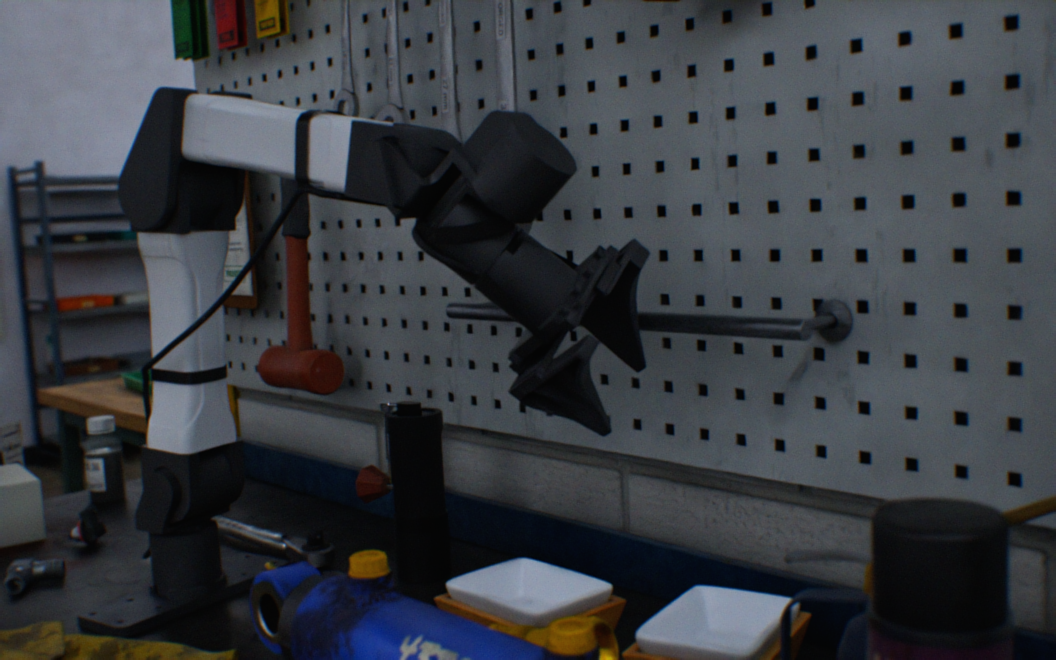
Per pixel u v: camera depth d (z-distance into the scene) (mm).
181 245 948
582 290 800
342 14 1191
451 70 1064
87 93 6093
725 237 901
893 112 779
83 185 6040
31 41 5877
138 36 6270
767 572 883
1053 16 690
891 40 774
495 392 1138
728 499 957
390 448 1053
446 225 796
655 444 983
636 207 969
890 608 502
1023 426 735
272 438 1541
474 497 1158
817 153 855
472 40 1104
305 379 1261
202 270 969
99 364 5777
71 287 6088
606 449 1029
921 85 761
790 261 858
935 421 782
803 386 862
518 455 1158
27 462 5968
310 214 1361
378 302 1275
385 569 724
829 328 833
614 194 986
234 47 1396
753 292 887
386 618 691
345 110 1281
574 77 1006
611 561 1012
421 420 1029
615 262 840
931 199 766
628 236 979
